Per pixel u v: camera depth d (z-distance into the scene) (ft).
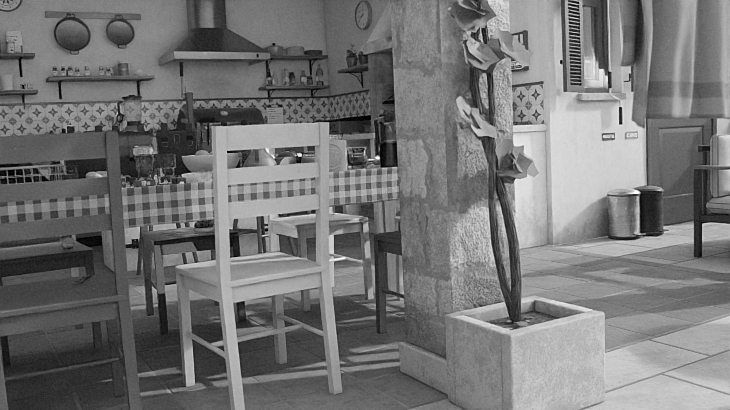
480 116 7.516
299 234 11.936
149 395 8.307
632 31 5.410
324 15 26.834
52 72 22.181
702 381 7.808
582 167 17.798
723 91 5.922
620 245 16.966
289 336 10.549
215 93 24.917
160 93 23.947
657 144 19.230
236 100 25.282
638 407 7.206
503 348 6.751
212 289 7.611
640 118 5.576
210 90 24.819
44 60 22.038
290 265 8.116
